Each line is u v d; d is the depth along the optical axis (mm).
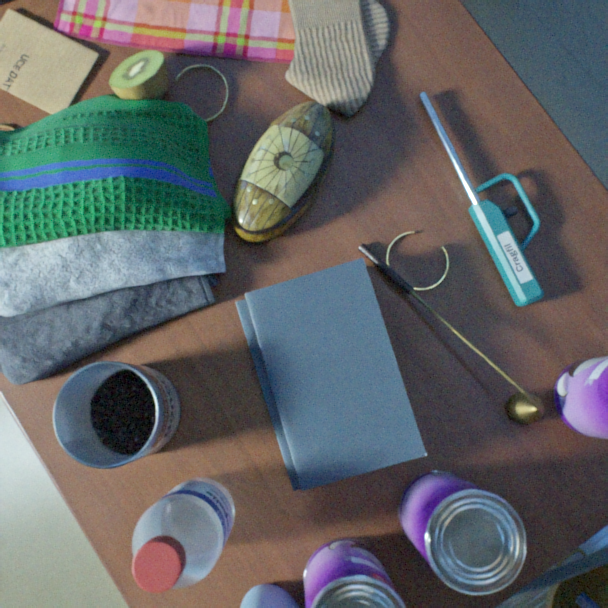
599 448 520
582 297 538
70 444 443
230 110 560
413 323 534
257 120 558
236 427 520
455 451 519
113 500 511
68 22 568
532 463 518
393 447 474
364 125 559
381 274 540
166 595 501
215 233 516
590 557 755
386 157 555
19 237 450
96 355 528
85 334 499
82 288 475
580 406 477
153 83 519
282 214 507
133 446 502
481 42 571
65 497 511
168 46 565
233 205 517
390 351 483
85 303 498
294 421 482
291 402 483
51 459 515
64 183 462
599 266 542
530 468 518
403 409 477
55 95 556
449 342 532
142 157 484
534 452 519
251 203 501
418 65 567
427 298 537
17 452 1345
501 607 797
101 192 459
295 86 557
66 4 570
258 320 493
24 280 460
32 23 563
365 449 476
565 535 510
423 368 528
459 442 520
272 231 520
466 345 532
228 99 561
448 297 537
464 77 566
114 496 511
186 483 473
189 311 526
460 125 559
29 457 1344
